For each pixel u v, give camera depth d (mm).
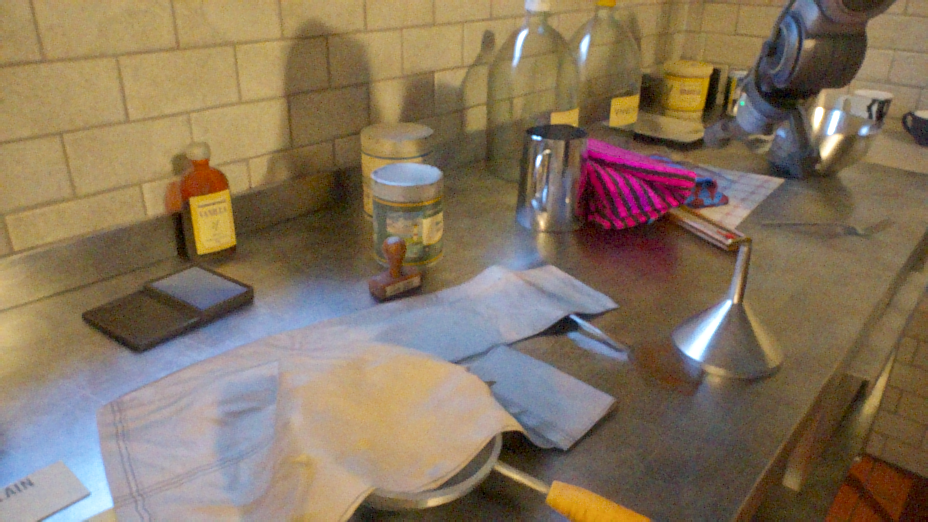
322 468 443
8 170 736
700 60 1904
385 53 1094
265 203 982
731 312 685
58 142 766
